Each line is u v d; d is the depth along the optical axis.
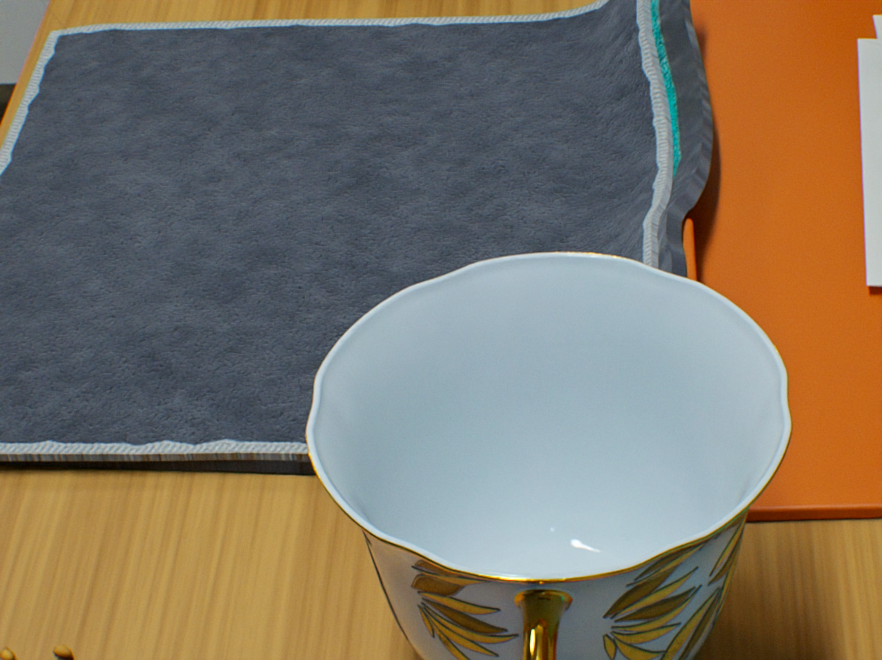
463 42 0.607
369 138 0.572
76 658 0.443
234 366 0.502
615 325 0.420
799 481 0.462
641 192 0.533
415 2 0.638
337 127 0.577
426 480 0.428
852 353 0.494
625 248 0.513
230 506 0.476
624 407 0.428
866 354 0.493
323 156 0.567
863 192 0.542
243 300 0.521
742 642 0.433
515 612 0.368
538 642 0.350
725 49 0.598
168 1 0.650
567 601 0.362
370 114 0.581
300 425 0.485
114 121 0.588
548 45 0.601
